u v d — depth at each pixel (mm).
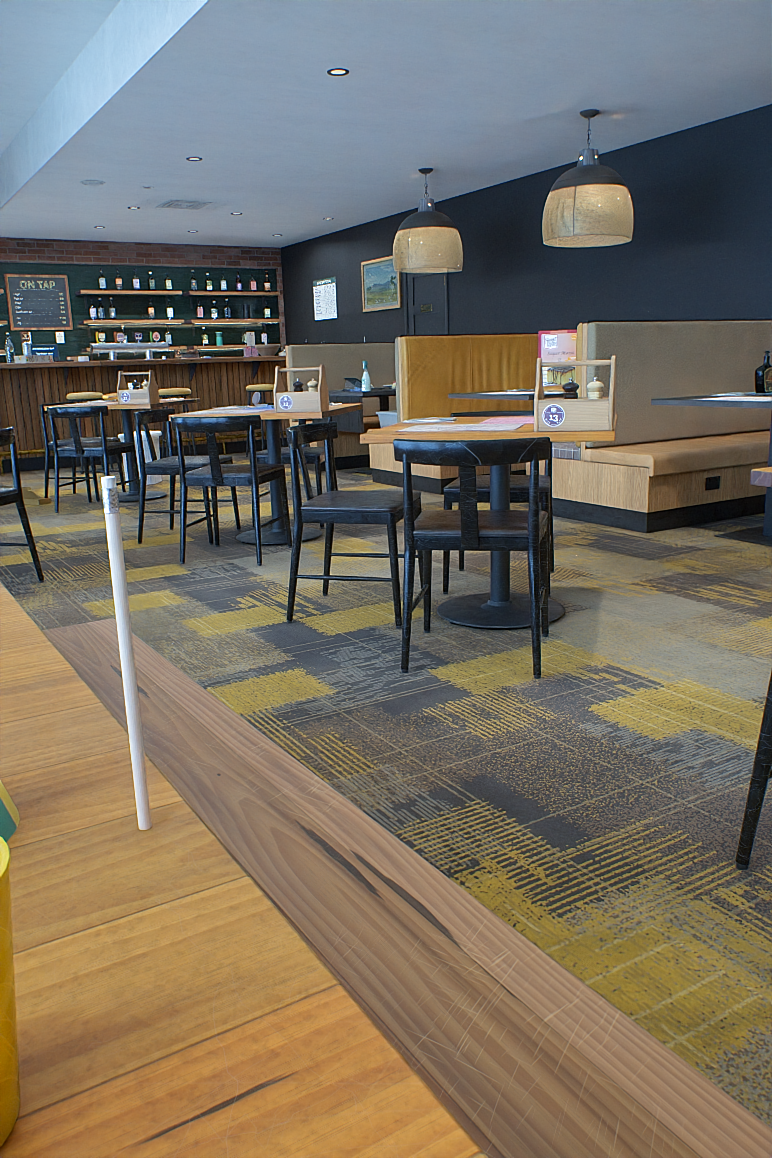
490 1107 657
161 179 7891
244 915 407
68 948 388
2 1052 283
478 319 9171
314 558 4672
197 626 3516
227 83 5276
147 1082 314
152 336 10031
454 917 882
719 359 5691
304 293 12338
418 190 8802
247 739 1319
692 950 1519
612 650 3068
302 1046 328
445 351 7008
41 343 11358
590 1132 633
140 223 10233
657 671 2851
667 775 2149
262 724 2535
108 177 7737
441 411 7092
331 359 8730
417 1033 732
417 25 4462
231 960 376
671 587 3862
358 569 4391
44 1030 340
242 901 418
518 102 5872
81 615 3730
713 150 6547
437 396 7046
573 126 6535
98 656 1725
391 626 3430
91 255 11480
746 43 4884
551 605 3556
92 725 631
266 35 4529
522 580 4068
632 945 1537
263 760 1247
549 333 6521
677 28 4623
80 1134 293
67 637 1855
